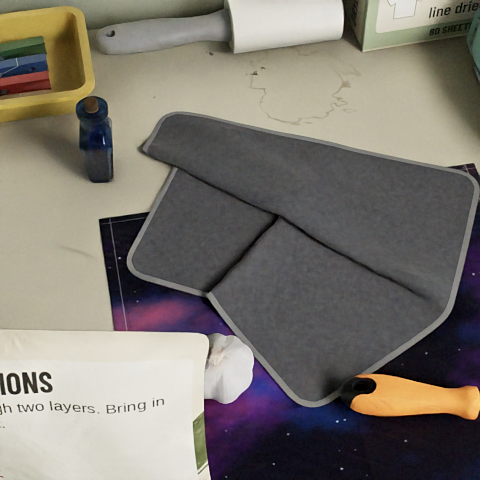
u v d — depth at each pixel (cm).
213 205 87.4
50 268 83.9
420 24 97.7
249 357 75.0
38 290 82.6
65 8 97.5
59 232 86.1
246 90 95.9
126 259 84.3
